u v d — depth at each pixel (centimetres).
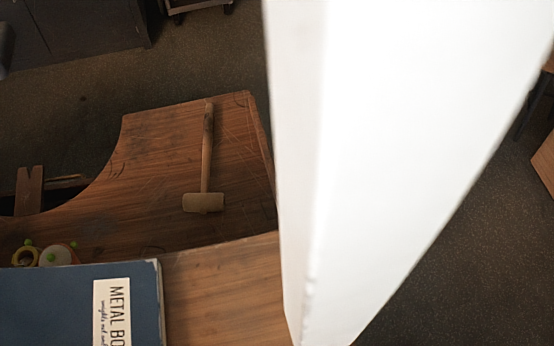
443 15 7.9
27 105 227.3
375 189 12.3
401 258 18.7
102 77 238.7
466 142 11.8
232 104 106.3
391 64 8.5
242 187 90.3
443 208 15.2
